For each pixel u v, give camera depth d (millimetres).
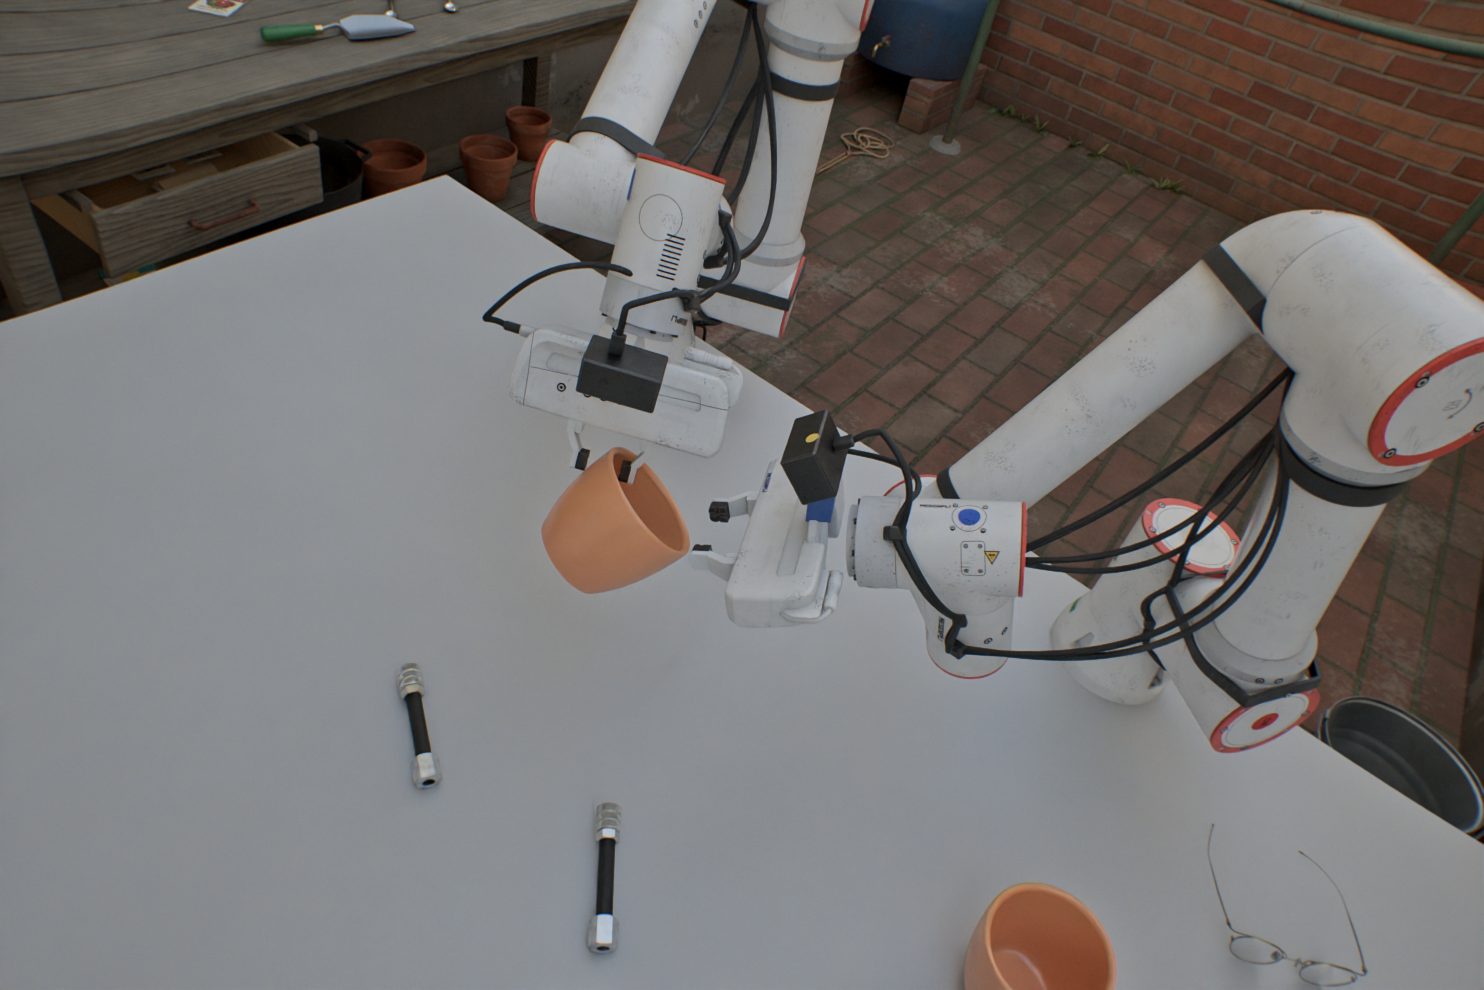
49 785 873
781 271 1324
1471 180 3657
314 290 1461
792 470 791
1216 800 1095
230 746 933
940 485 940
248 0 1950
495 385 1381
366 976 811
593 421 895
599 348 802
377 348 1392
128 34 1752
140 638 996
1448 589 2632
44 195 1542
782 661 1125
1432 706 2300
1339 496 764
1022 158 4210
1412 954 1003
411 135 2797
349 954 821
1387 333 669
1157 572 1066
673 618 1141
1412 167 3730
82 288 2088
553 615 1113
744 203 1287
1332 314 704
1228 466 2850
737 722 1056
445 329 1450
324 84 1777
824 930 912
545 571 1157
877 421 2698
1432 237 3797
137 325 1336
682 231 831
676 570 1195
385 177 2381
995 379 2950
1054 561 906
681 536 943
